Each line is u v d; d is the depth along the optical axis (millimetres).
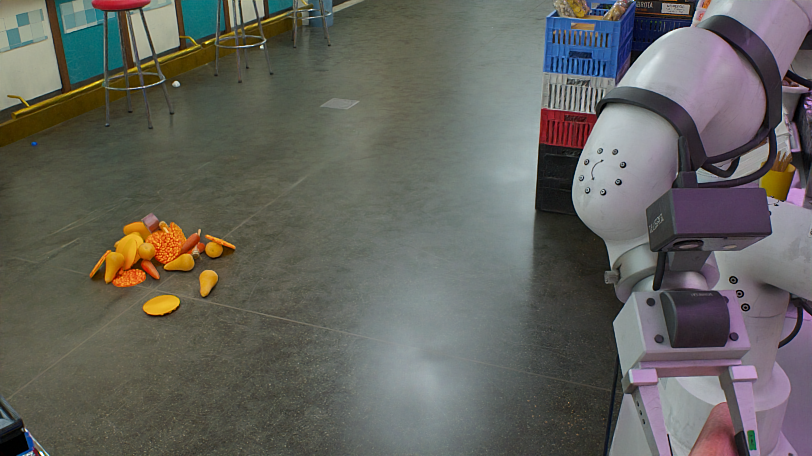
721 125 572
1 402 917
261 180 3913
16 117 4298
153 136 4552
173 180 3931
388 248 3227
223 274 3046
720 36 581
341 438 2185
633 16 3475
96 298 2891
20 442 914
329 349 2579
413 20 7544
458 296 2873
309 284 2968
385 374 2451
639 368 539
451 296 2874
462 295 2879
